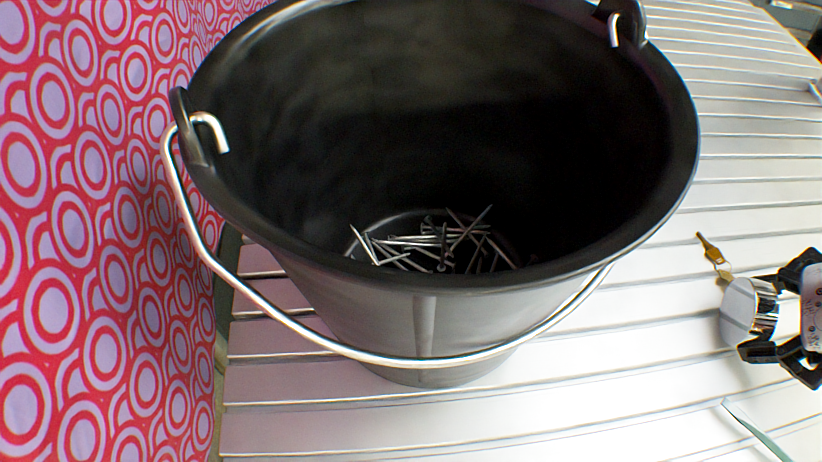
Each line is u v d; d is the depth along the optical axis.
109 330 0.246
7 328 0.164
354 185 0.469
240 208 0.199
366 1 0.356
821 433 0.371
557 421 0.398
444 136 0.463
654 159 0.257
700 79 0.736
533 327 0.310
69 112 0.232
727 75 0.753
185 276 0.396
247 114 0.309
